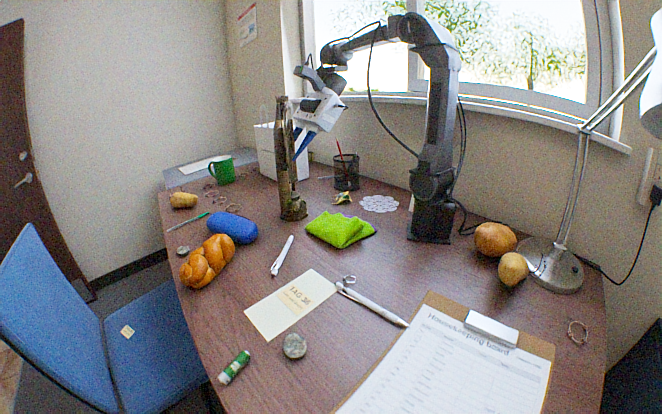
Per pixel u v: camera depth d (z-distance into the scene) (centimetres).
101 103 89.2
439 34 29.0
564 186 35.3
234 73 136.6
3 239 39.5
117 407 27.0
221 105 148.3
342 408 19.2
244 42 112.5
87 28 58.3
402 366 23.2
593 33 20.1
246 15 101.3
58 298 29.9
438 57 30.2
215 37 124.4
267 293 35.1
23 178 51.0
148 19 87.3
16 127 38.2
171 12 95.5
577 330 20.6
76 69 66.2
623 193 23.4
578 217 34.0
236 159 125.4
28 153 51.0
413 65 62.8
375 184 74.1
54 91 59.1
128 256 130.2
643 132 15.6
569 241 36.8
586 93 29.4
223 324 29.3
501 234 35.9
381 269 39.4
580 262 33.0
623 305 24.0
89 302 100.4
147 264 142.1
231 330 28.5
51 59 47.1
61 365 17.2
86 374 24.0
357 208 59.9
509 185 45.8
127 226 125.5
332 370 23.7
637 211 20.6
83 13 49.6
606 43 18.2
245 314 31.2
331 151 90.8
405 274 37.8
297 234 50.2
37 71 41.6
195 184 83.4
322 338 27.8
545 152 36.8
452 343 24.9
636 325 19.1
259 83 115.3
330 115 53.7
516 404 15.4
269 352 25.8
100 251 113.0
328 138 89.4
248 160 121.0
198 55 122.4
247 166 99.9
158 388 37.4
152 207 136.1
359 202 62.2
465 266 38.1
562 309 25.1
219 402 69.3
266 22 91.3
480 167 50.2
